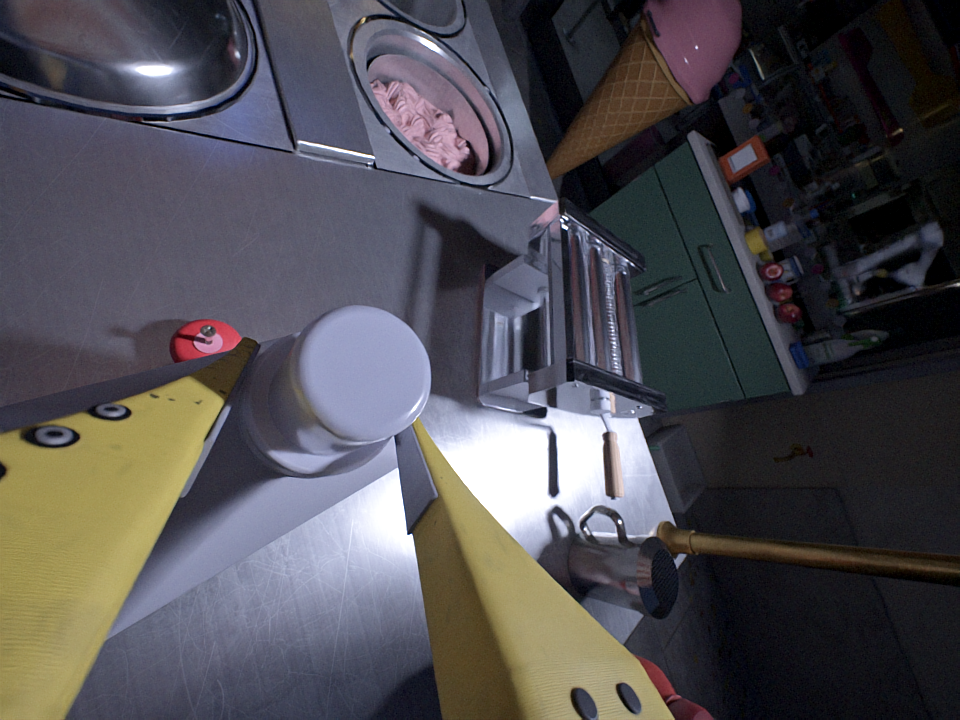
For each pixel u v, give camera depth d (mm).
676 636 1890
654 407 344
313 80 363
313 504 129
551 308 349
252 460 112
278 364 97
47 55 229
